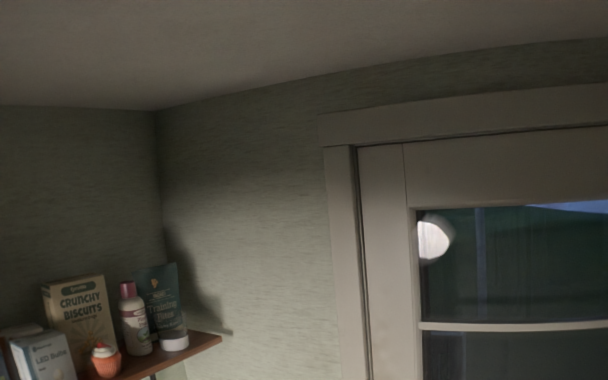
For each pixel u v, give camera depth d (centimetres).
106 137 114.0
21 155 89.8
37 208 93.3
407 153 95.7
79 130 106.0
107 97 100.0
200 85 101.6
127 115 120.9
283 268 111.3
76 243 103.1
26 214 90.2
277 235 111.5
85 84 83.3
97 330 92.8
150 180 127.6
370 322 101.7
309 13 60.6
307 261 108.0
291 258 110.0
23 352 67.1
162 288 114.8
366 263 101.4
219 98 117.9
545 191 82.8
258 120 112.3
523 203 85.7
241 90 113.6
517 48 83.1
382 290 99.9
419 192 94.9
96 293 94.3
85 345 89.1
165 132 128.2
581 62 77.2
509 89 84.6
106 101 104.6
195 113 122.2
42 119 95.6
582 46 76.8
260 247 114.2
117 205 116.3
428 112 90.6
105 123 113.8
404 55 89.8
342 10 60.4
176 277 119.4
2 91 73.0
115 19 51.9
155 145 130.0
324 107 103.6
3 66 58.2
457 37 77.4
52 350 74.4
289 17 61.5
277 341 113.7
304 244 108.1
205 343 110.2
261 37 69.8
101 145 112.4
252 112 113.0
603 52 74.8
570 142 79.9
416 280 96.9
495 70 85.6
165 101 116.4
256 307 116.1
